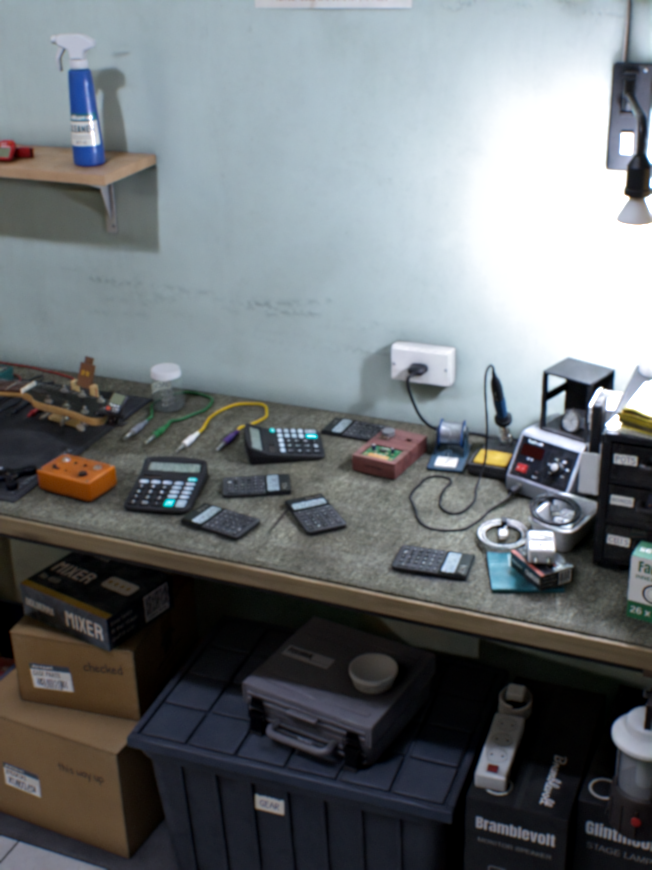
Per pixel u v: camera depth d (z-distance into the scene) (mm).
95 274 2591
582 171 2098
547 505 2012
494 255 2222
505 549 1977
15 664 2666
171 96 2349
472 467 2203
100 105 2419
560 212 2142
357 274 2347
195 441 2375
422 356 2323
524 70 2067
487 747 2111
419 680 2241
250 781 2182
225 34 2254
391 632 2668
